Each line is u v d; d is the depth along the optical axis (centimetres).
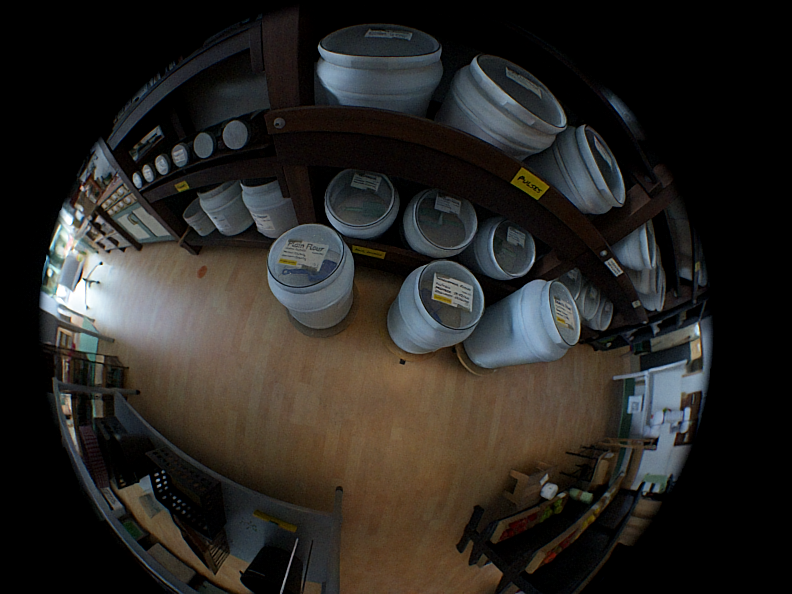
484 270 75.6
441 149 30.6
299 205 59.8
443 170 37.5
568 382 115.0
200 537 26.1
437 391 100.7
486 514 83.4
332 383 95.3
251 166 41.1
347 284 61.9
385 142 32.7
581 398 114.1
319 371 95.9
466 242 63.1
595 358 128.7
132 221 53.1
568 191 26.6
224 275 100.1
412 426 94.9
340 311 77.1
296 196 55.4
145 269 90.1
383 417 94.4
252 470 77.3
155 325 84.1
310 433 88.0
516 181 31.0
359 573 62.8
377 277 111.3
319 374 95.5
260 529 47.2
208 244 88.6
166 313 87.8
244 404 86.1
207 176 40.1
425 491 86.3
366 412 94.1
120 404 42.4
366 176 55.4
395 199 57.7
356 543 72.1
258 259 105.3
